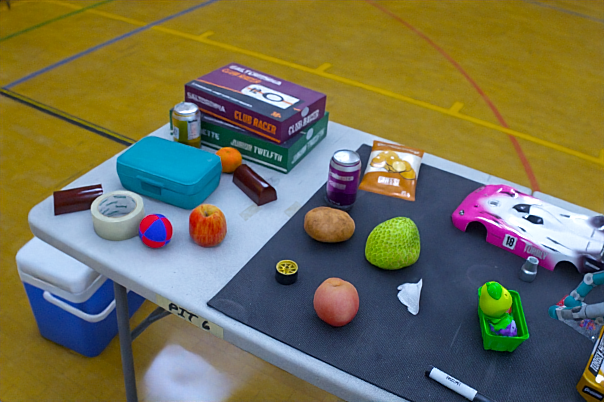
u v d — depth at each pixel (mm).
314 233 1139
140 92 3313
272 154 1364
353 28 4460
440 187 1374
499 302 941
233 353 1862
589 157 3106
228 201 1273
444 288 1094
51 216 1182
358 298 984
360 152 1475
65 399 1656
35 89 3271
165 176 1208
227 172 1351
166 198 1238
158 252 1122
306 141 1419
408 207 1299
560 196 2762
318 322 1003
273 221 1228
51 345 1814
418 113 3352
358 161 1214
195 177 1208
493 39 4562
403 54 4096
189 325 1943
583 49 4619
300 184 1347
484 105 3522
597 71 4230
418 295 1040
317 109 1429
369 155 1467
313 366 931
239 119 1379
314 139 1463
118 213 1207
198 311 1011
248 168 1312
